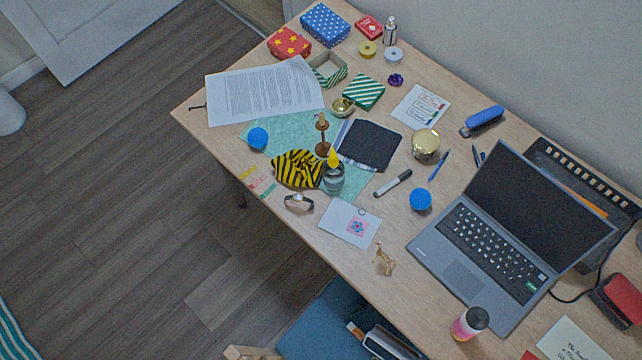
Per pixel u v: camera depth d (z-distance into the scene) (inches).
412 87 60.74
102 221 86.01
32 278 81.76
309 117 59.12
